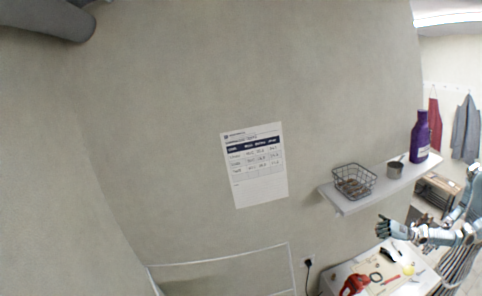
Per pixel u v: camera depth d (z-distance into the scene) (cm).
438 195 175.7
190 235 73.0
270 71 61.0
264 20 56.4
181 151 64.0
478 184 45.3
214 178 67.9
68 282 29.9
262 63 60.1
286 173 70.9
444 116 160.1
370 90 67.3
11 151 24.2
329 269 90.1
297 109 65.4
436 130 173.1
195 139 63.6
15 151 25.6
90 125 57.1
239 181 69.2
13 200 22.0
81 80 52.6
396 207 88.5
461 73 116.3
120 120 58.5
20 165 26.8
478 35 70.3
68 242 37.3
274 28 57.5
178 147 63.5
